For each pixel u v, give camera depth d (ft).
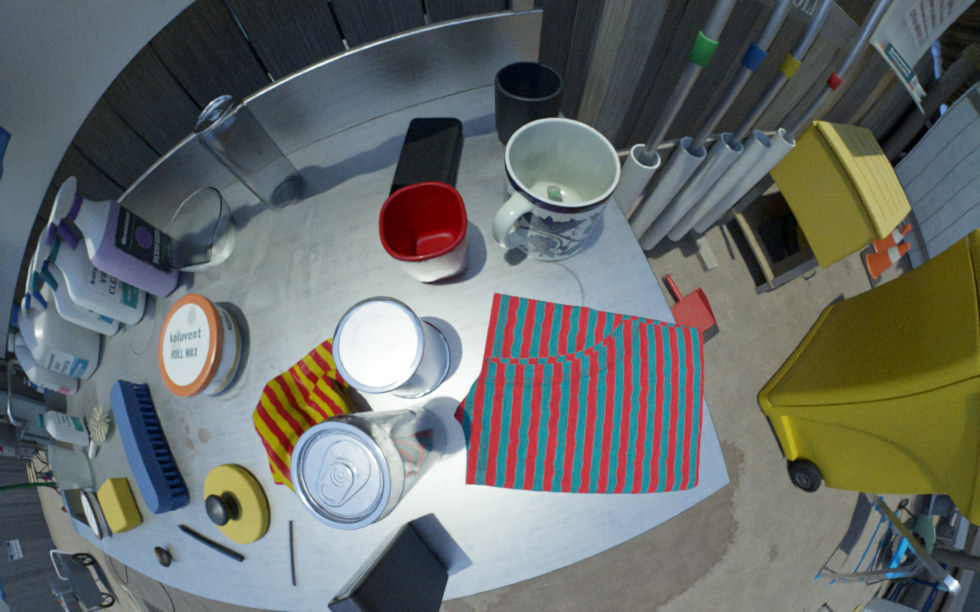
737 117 3.052
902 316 1.811
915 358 1.243
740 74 1.240
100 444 0.954
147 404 1.021
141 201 1.025
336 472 0.497
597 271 1.167
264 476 0.989
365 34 1.354
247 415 1.048
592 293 1.147
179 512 0.916
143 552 0.794
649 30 1.115
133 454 0.796
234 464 0.996
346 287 1.168
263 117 1.092
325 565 0.907
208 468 0.986
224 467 0.939
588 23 1.653
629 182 2.102
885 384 1.591
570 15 1.575
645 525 0.937
